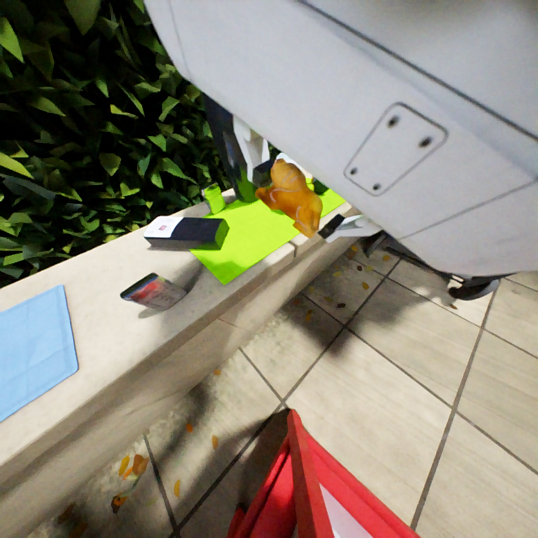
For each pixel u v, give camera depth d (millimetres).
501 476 406
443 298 704
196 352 326
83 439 240
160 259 233
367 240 948
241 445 463
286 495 321
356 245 928
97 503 413
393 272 802
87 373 147
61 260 357
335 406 504
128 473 439
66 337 166
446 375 538
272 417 498
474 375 534
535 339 588
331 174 68
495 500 385
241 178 253
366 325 652
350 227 96
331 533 176
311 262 498
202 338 296
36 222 287
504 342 588
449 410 485
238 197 296
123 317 180
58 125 322
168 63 309
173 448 467
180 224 228
